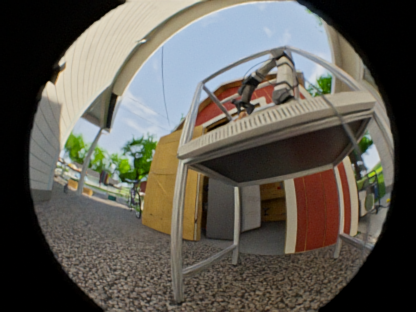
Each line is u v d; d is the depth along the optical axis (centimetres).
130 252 46.5
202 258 67.6
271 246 80.0
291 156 37.2
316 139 24.3
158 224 134.3
